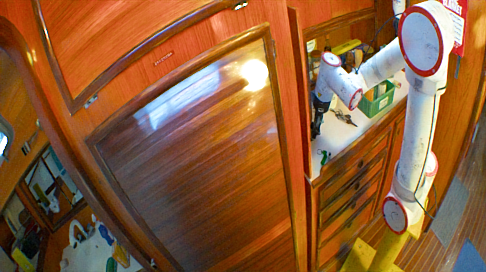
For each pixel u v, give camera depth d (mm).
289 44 535
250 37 463
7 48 144
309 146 729
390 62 520
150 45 375
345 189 954
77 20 271
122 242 538
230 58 475
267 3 459
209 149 557
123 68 367
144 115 447
